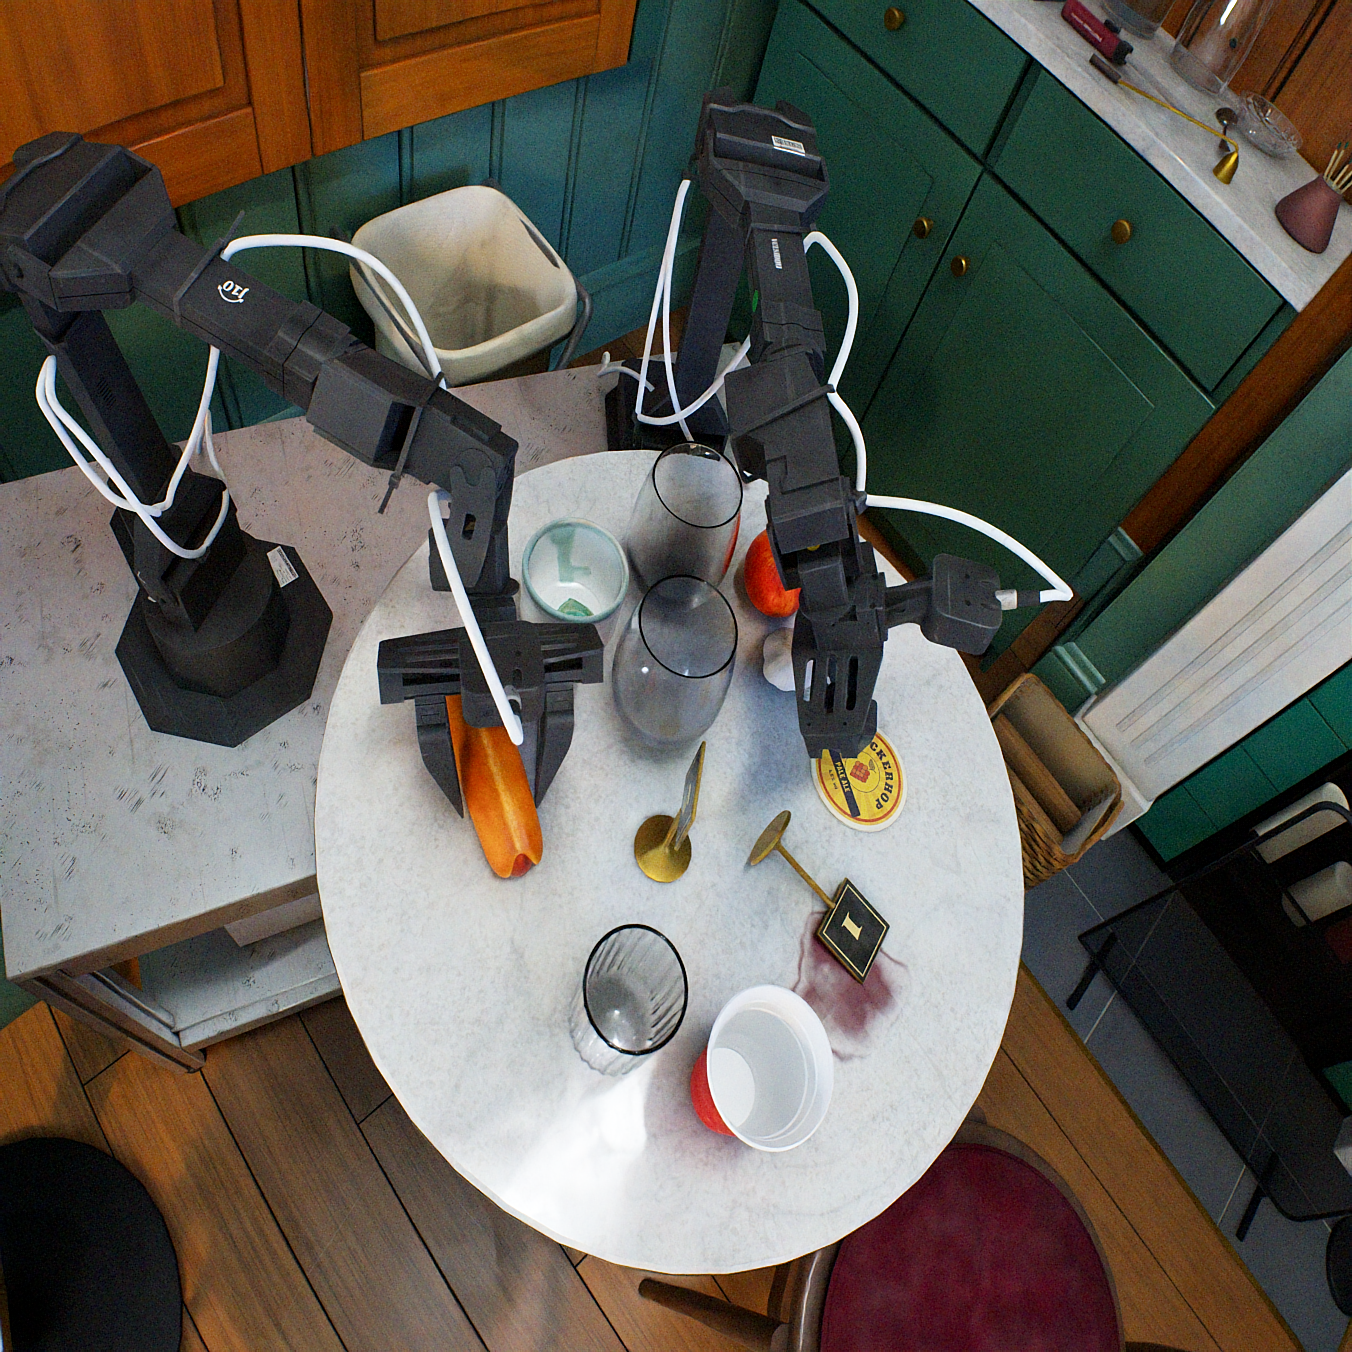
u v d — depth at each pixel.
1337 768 1.272
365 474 0.959
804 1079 0.508
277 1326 1.007
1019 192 1.255
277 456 0.941
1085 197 1.179
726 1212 0.538
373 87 1.090
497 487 0.511
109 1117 1.058
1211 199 1.044
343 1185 1.101
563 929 0.593
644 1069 0.565
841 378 1.695
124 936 0.693
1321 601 1.140
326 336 0.494
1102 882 1.606
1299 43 1.168
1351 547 1.078
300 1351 1.001
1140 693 1.455
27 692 0.758
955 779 0.728
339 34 1.004
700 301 0.792
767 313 0.559
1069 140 1.161
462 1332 1.059
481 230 1.327
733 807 0.666
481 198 1.294
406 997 0.549
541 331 1.200
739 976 0.608
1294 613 1.175
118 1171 1.022
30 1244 0.930
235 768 0.781
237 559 0.775
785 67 1.481
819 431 0.509
